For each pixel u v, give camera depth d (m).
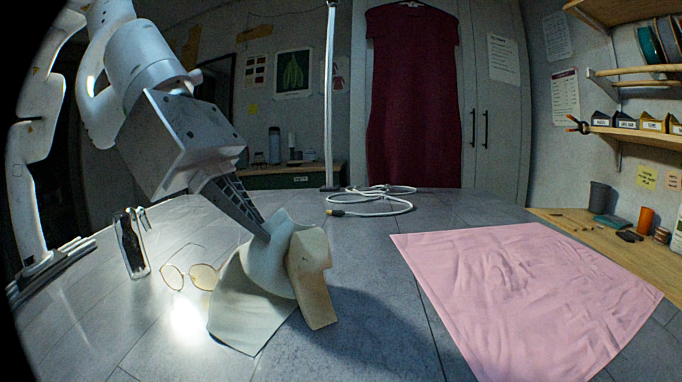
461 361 0.158
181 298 0.206
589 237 0.451
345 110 1.603
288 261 0.197
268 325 0.192
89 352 0.073
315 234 0.178
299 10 1.310
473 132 1.087
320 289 0.207
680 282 0.181
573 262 0.288
